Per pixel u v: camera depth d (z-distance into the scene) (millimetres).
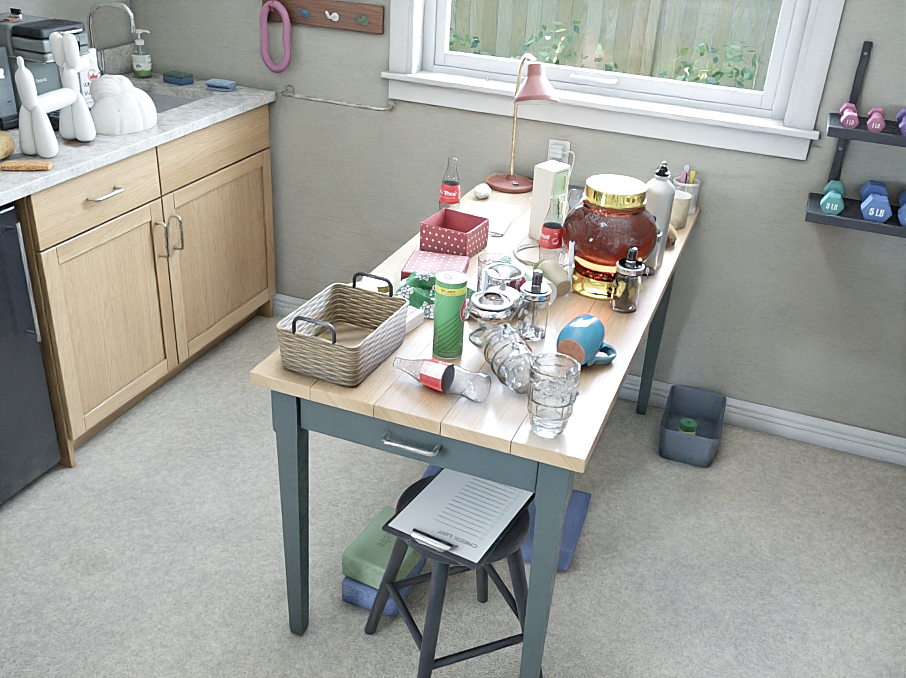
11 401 2451
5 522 2501
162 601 2273
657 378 3192
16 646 2123
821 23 2521
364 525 2570
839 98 2597
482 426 1697
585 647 2214
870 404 2947
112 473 2719
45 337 2521
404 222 3301
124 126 2679
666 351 3135
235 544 2472
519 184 2914
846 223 2482
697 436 2850
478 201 2808
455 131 3076
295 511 2007
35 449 2578
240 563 2408
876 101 2566
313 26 3104
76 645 2135
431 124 3097
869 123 2403
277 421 1900
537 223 2527
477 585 2285
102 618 2213
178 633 2184
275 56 3207
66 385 2595
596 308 2175
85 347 2645
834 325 2881
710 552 2547
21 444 2521
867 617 2355
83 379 2668
